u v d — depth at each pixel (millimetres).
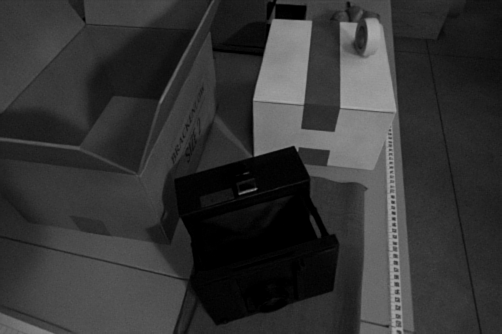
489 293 1301
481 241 1437
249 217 390
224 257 362
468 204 1556
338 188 543
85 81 623
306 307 429
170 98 356
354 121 494
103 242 504
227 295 360
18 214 543
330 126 509
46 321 435
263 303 360
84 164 348
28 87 495
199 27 366
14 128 479
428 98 2036
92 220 481
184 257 483
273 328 415
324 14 913
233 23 749
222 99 704
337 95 493
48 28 536
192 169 560
